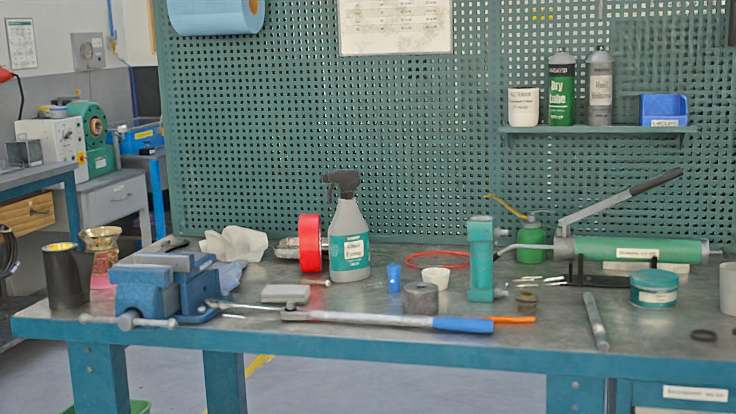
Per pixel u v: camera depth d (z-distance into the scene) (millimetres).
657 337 1599
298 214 2411
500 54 2170
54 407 3464
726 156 2085
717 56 2041
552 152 2191
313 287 1982
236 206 2480
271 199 2423
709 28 2032
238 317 1789
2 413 3426
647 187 1858
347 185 1981
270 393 3522
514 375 3612
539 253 2107
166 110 2446
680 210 2162
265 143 2390
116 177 4553
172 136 2459
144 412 2495
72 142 4331
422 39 2208
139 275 1646
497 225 2270
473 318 1654
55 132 4193
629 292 1864
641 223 2173
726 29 2023
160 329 1764
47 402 3513
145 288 1642
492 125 2215
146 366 3855
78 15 5074
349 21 2247
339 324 1730
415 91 2248
